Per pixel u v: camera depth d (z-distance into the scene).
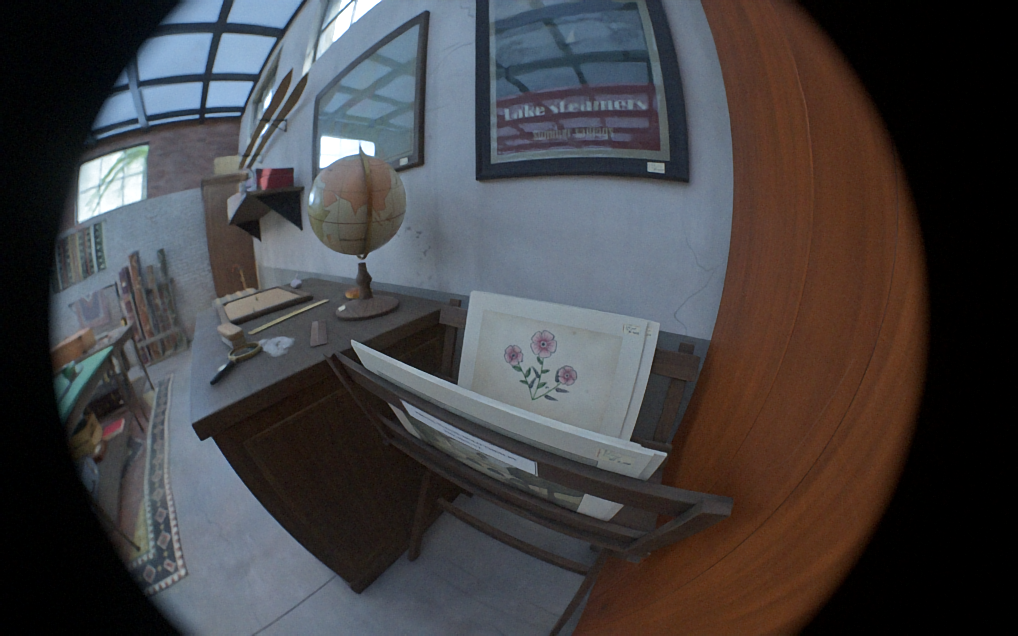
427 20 0.504
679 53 0.277
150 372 1.424
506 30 0.431
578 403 0.504
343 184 0.491
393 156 0.757
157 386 1.261
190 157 1.710
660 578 0.235
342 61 0.758
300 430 0.426
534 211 0.590
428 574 0.663
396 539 0.715
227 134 2.098
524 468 0.264
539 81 0.460
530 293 0.664
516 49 0.446
